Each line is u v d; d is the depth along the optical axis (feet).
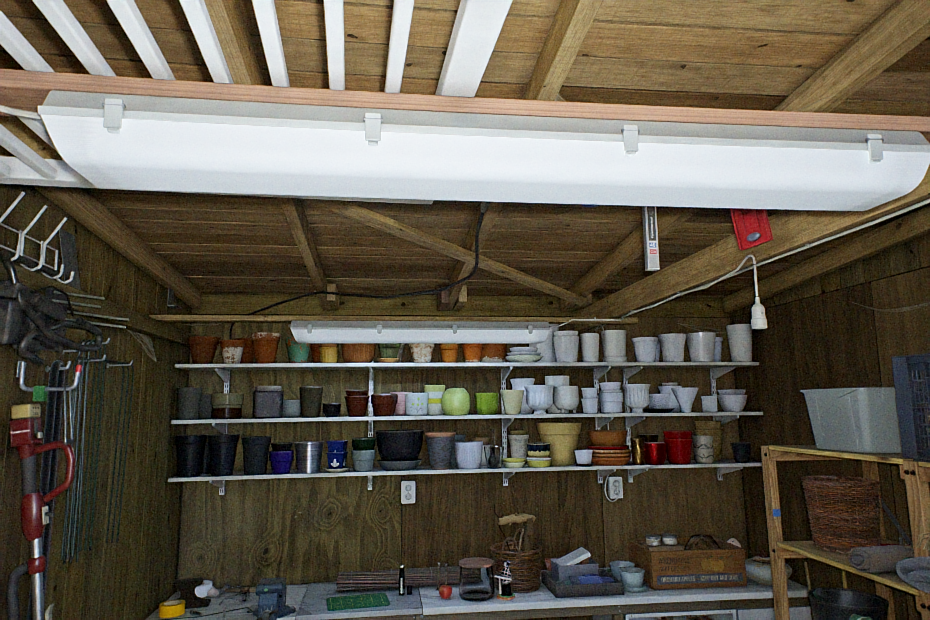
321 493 12.153
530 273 11.547
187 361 12.091
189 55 5.123
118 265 8.934
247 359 11.961
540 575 11.301
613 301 10.952
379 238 9.490
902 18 4.639
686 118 3.258
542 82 5.062
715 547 11.760
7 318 5.878
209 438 11.135
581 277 11.825
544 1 4.588
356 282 11.863
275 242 9.574
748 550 13.065
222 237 9.314
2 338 5.869
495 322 10.695
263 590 9.694
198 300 12.146
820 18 4.865
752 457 12.915
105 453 8.581
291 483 12.108
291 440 12.216
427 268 11.093
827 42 5.145
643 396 12.122
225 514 11.885
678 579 11.155
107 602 8.732
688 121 3.259
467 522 12.426
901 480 9.296
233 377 12.240
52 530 7.203
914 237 8.994
